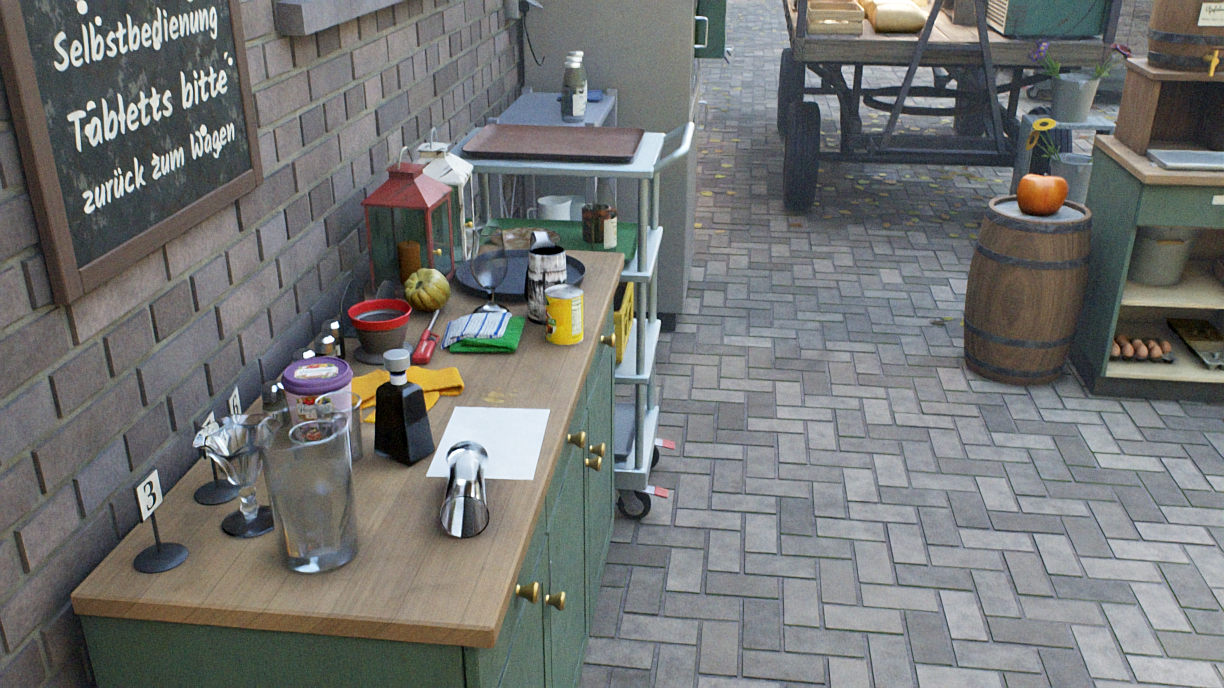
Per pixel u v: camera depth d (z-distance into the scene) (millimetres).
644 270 2814
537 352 2100
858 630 2724
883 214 6036
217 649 1418
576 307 2108
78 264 1401
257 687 1437
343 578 1428
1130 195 3667
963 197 6360
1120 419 3781
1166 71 3639
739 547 3056
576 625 2316
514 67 4055
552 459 1725
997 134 5210
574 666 2320
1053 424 3747
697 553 3029
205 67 1701
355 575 1434
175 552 1468
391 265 2333
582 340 2155
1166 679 2567
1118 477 3418
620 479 3067
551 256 2164
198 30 1674
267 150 1982
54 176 1338
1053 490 3349
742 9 15002
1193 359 3963
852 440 3633
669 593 2865
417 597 1391
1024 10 5145
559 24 4013
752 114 8514
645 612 2784
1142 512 3234
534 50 4064
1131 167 3645
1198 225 3587
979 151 5257
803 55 5282
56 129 1343
